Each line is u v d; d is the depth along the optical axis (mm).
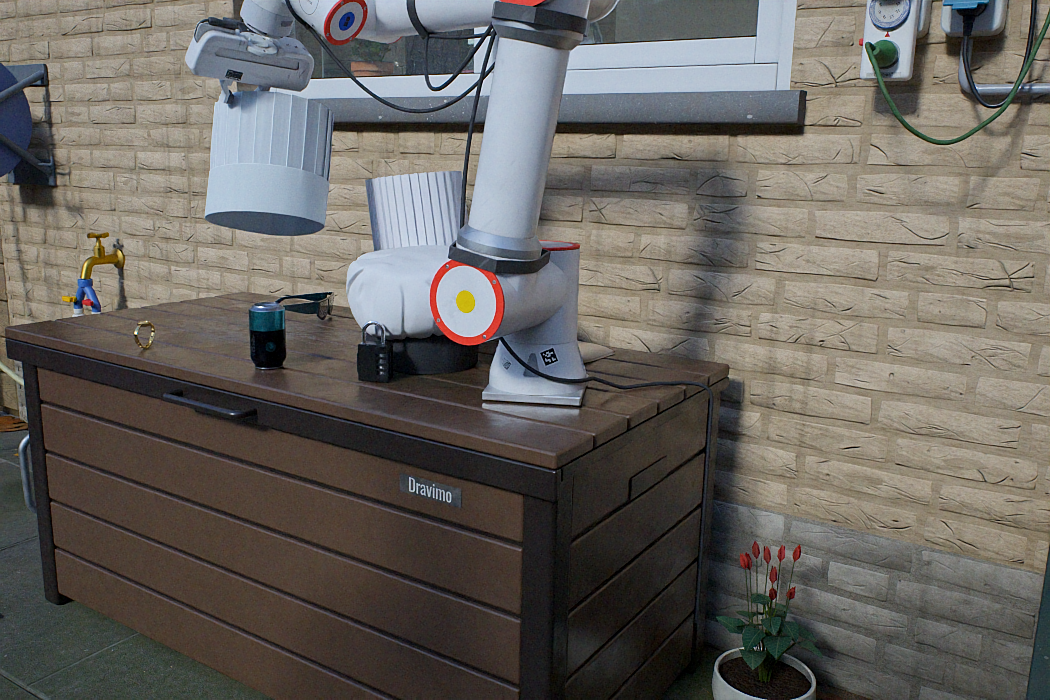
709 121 1578
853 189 1504
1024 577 1457
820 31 1490
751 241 1613
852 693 1656
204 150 2380
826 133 1512
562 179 1802
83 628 1816
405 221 1618
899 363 1509
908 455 1524
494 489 1199
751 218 1605
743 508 1705
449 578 1270
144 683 1633
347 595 1394
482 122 1841
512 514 1190
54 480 1821
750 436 1673
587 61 1844
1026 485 1432
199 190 2415
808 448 1619
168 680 1644
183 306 2045
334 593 1410
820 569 1643
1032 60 1271
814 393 1594
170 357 1558
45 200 2829
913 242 1462
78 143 2681
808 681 1523
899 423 1523
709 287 1668
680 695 1632
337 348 1653
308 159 1503
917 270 1470
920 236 1456
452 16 1314
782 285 1596
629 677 1454
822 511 1623
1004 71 1356
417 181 1608
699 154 1637
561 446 1132
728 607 1756
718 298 1661
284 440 1415
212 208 1482
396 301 1399
